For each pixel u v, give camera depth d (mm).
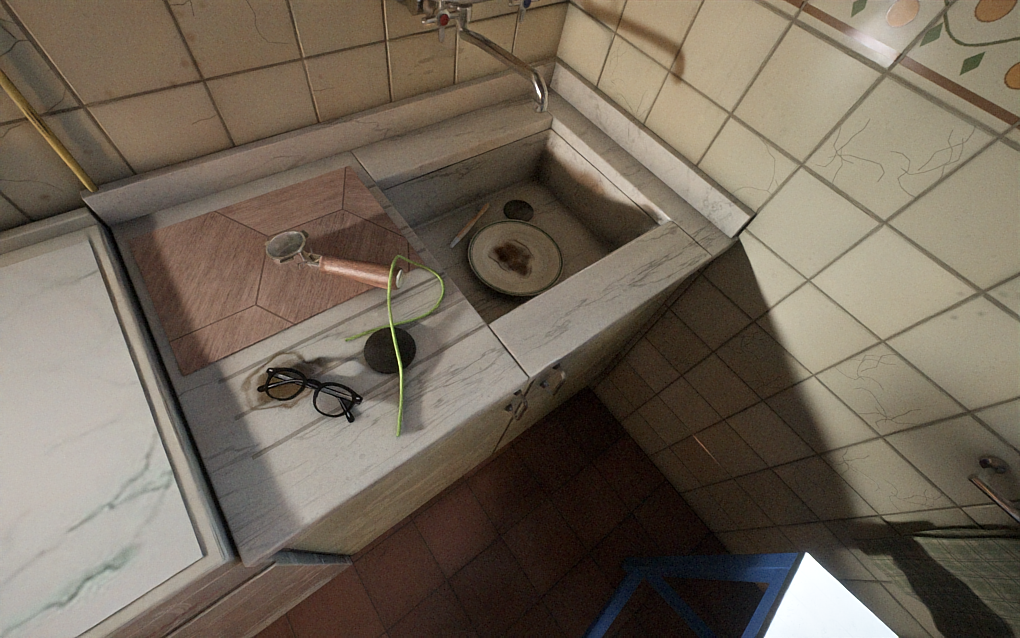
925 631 895
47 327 549
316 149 772
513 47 896
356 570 1199
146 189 650
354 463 524
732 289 892
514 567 1250
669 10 738
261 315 610
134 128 600
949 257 588
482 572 1234
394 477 690
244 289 629
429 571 1219
